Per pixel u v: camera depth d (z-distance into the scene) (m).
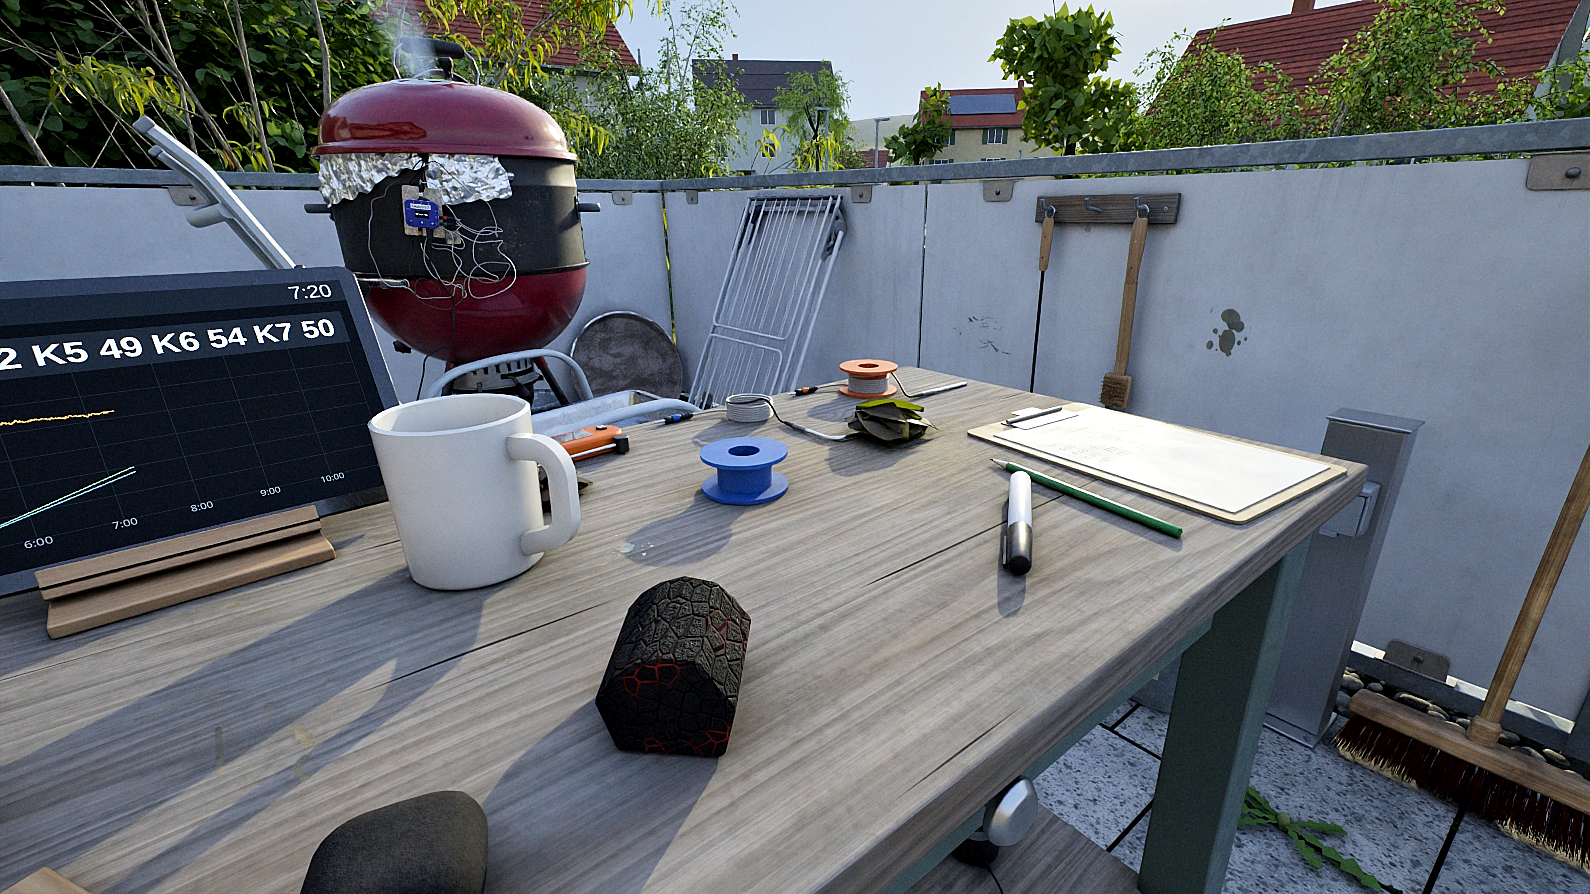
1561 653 1.188
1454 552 1.260
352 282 0.497
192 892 0.229
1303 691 1.278
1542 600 1.062
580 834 0.245
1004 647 0.344
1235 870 1.037
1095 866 0.771
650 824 0.249
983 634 0.354
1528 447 1.159
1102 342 1.663
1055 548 0.440
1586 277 1.072
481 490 0.381
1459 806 1.148
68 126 5.023
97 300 0.415
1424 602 1.309
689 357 3.195
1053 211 1.651
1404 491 1.293
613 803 0.258
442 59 1.577
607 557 0.435
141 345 0.422
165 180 2.077
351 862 0.205
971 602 0.382
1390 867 1.043
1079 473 0.559
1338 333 1.313
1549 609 1.186
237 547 0.423
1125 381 1.585
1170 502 0.502
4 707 0.315
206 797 0.265
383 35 6.657
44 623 0.377
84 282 0.413
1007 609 0.375
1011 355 1.865
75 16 5.219
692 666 0.268
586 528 0.474
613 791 0.263
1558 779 1.048
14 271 1.948
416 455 0.364
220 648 0.352
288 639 0.358
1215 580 0.403
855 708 0.303
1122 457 0.581
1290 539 0.478
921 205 1.982
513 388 1.885
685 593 0.309
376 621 0.372
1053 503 0.505
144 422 0.417
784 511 0.497
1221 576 0.408
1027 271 1.773
